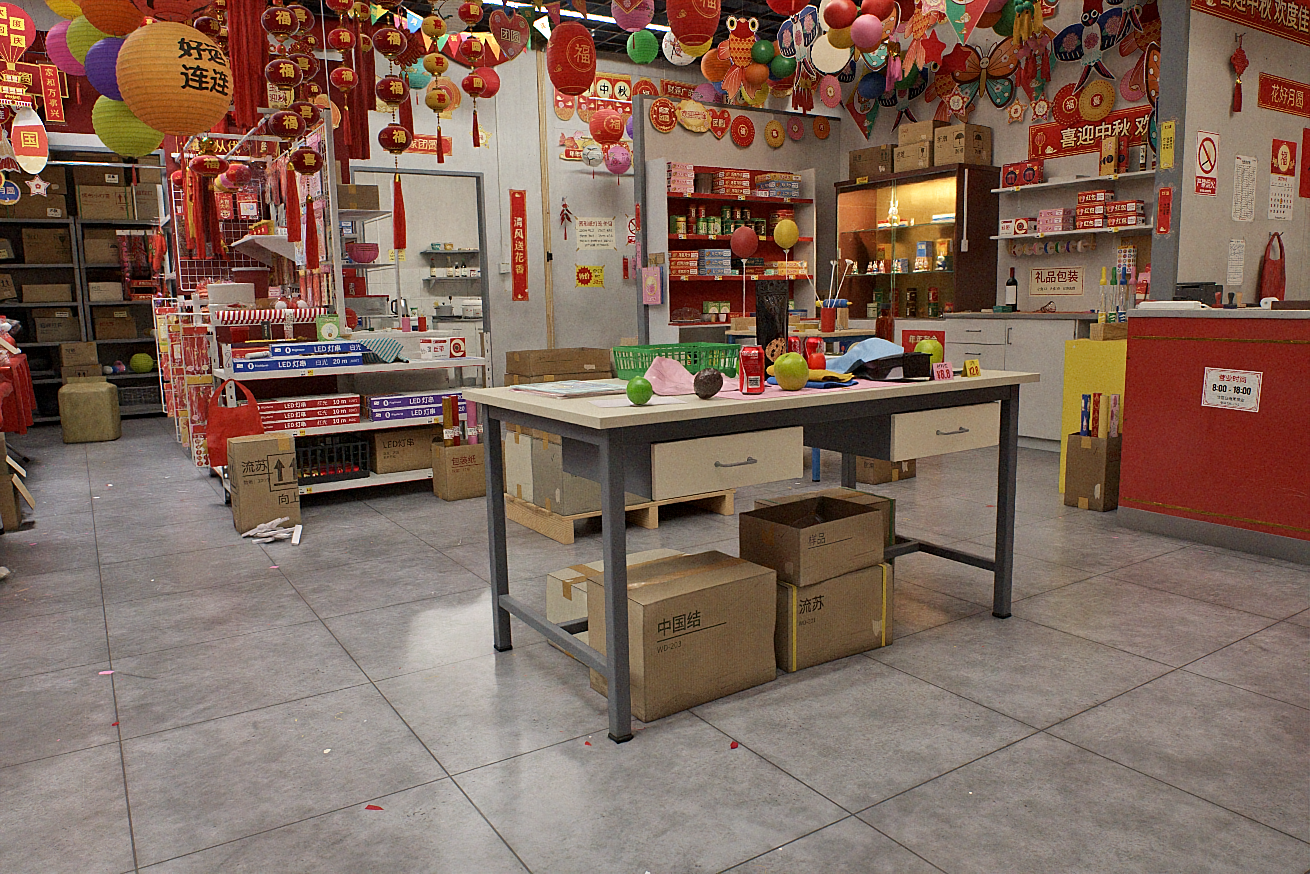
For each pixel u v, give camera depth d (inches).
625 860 65.15
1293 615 109.67
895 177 263.83
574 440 93.02
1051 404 222.83
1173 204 155.02
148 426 313.49
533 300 333.14
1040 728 83.26
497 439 101.59
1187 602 115.41
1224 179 162.43
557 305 338.57
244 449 158.49
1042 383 224.34
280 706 91.39
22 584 133.71
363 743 83.39
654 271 263.52
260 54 176.70
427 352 196.19
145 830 69.66
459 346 200.07
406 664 101.63
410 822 70.45
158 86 133.25
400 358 190.06
